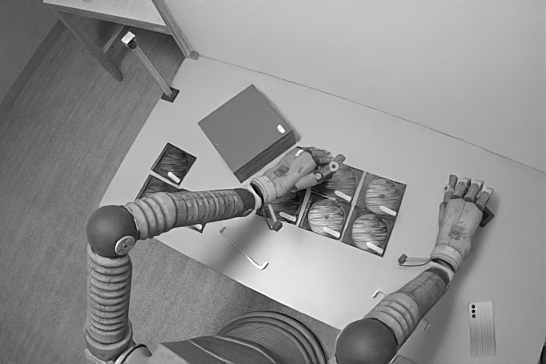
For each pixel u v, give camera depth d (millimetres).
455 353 1059
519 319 1053
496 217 1174
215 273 2006
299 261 1244
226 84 1528
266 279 1242
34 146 2536
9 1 2383
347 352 619
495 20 766
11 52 2559
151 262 2087
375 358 599
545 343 1590
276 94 1471
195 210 905
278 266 1250
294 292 1213
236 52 1452
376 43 1046
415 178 1269
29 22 2600
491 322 1060
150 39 2665
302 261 1242
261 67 1478
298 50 1259
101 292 791
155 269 2069
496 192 1201
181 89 1560
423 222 1215
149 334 1949
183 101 1537
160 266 2070
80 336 2005
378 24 971
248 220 1321
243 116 1337
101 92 2578
